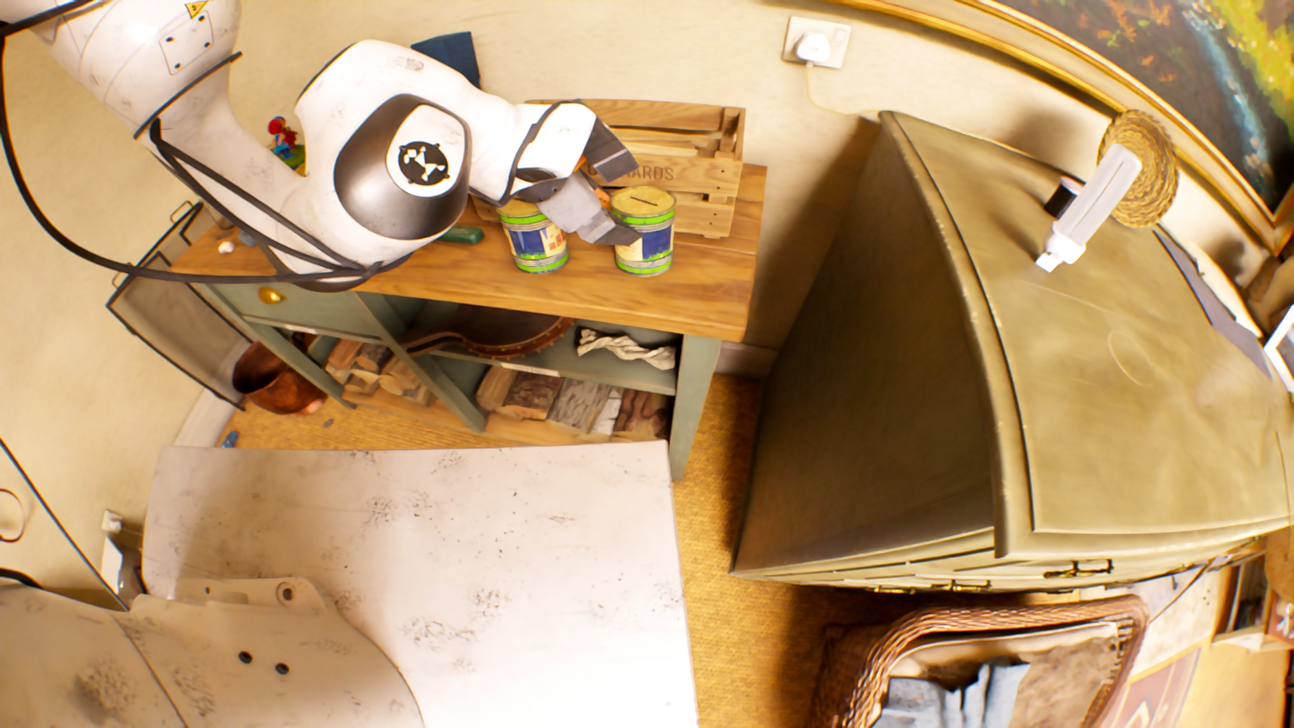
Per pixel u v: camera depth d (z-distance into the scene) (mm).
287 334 932
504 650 174
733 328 455
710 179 447
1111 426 198
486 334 668
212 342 1094
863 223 568
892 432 365
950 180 359
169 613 85
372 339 716
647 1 433
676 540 211
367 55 163
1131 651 461
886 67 459
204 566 174
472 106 234
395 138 179
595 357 697
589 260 511
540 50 531
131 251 650
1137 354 235
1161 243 372
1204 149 240
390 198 188
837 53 455
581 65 555
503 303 492
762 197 605
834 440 523
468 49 464
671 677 170
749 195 606
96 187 390
